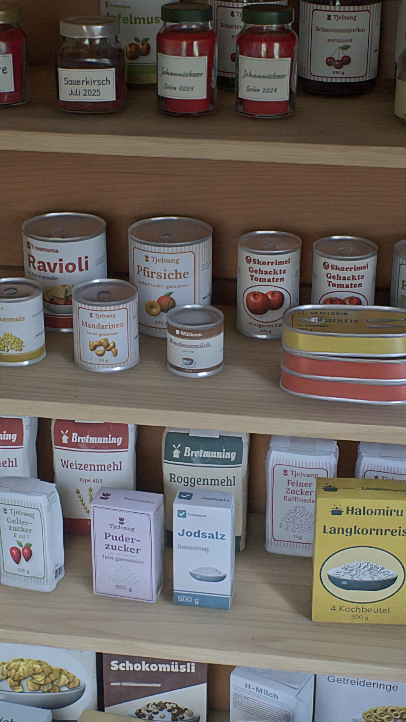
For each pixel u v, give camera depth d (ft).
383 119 4.179
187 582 4.943
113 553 4.952
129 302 4.564
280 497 5.206
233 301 5.245
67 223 5.010
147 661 5.607
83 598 5.032
